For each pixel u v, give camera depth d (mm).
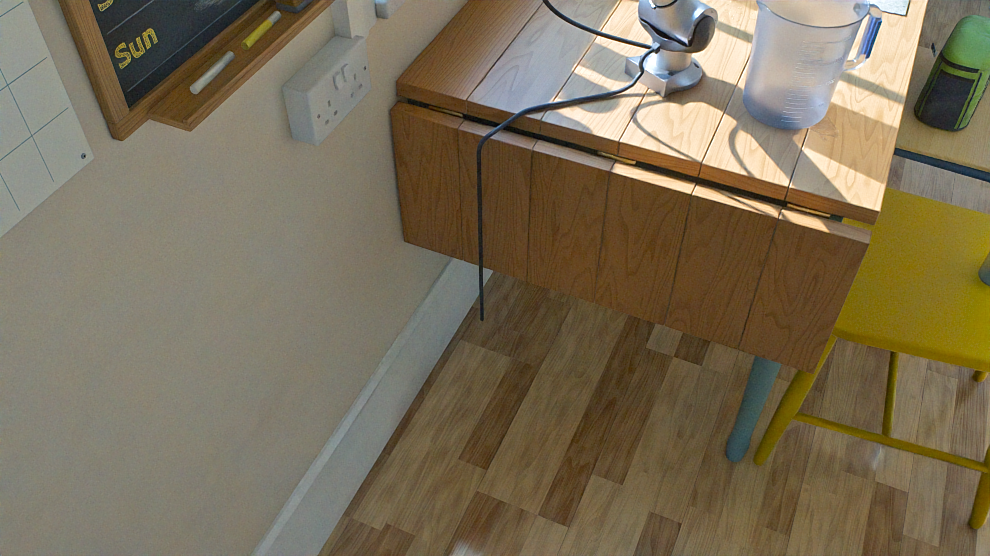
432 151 1450
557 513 1731
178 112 903
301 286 1344
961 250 1595
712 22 1332
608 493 1760
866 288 1532
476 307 2092
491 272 2159
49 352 899
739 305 1400
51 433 937
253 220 1170
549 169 1371
